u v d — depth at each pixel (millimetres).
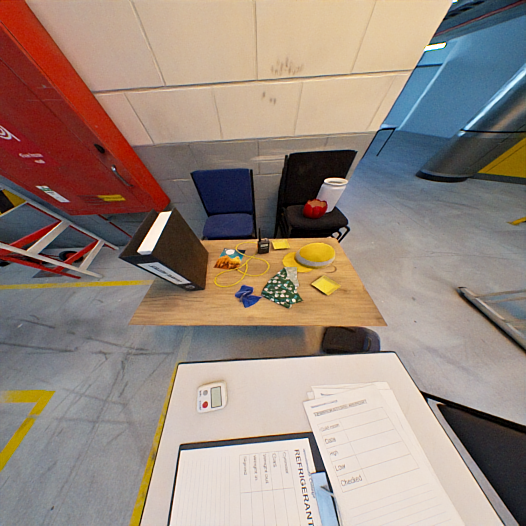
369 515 244
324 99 689
